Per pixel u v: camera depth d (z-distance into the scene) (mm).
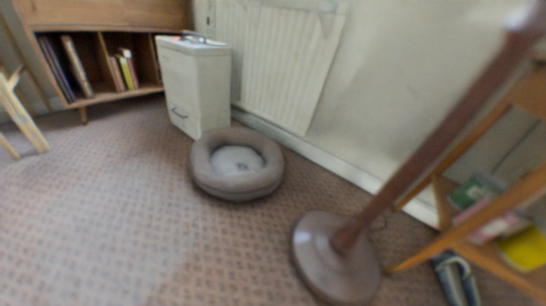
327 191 786
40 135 698
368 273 484
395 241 621
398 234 647
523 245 311
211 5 864
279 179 679
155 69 1105
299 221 604
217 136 836
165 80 858
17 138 778
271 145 804
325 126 845
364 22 584
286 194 740
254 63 852
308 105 769
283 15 667
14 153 656
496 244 362
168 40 698
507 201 274
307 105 772
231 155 844
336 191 793
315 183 818
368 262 509
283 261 522
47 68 702
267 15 707
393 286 497
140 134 943
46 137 816
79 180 647
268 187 641
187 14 1060
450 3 438
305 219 610
